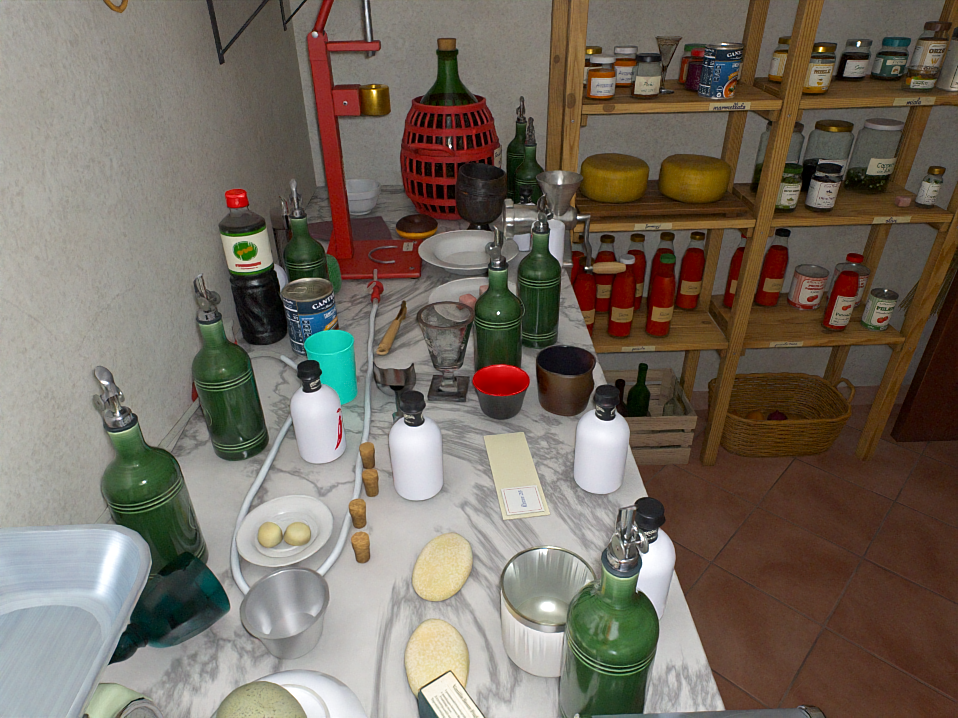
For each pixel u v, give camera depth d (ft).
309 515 2.717
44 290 2.234
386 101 4.316
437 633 2.216
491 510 2.770
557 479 2.926
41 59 2.264
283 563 2.475
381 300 4.431
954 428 7.516
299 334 3.748
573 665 1.796
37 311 2.194
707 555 6.257
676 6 5.866
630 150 6.517
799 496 6.910
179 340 3.278
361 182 5.990
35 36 2.237
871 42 5.769
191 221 3.472
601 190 5.919
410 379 3.555
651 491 6.993
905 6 5.944
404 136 5.586
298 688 1.896
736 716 1.568
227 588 2.450
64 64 2.395
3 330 2.031
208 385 2.834
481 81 6.129
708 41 6.026
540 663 2.079
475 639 2.257
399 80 6.097
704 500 6.873
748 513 6.711
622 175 5.815
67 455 2.334
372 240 5.199
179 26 3.408
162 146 3.161
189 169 3.469
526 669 2.124
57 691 1.427
